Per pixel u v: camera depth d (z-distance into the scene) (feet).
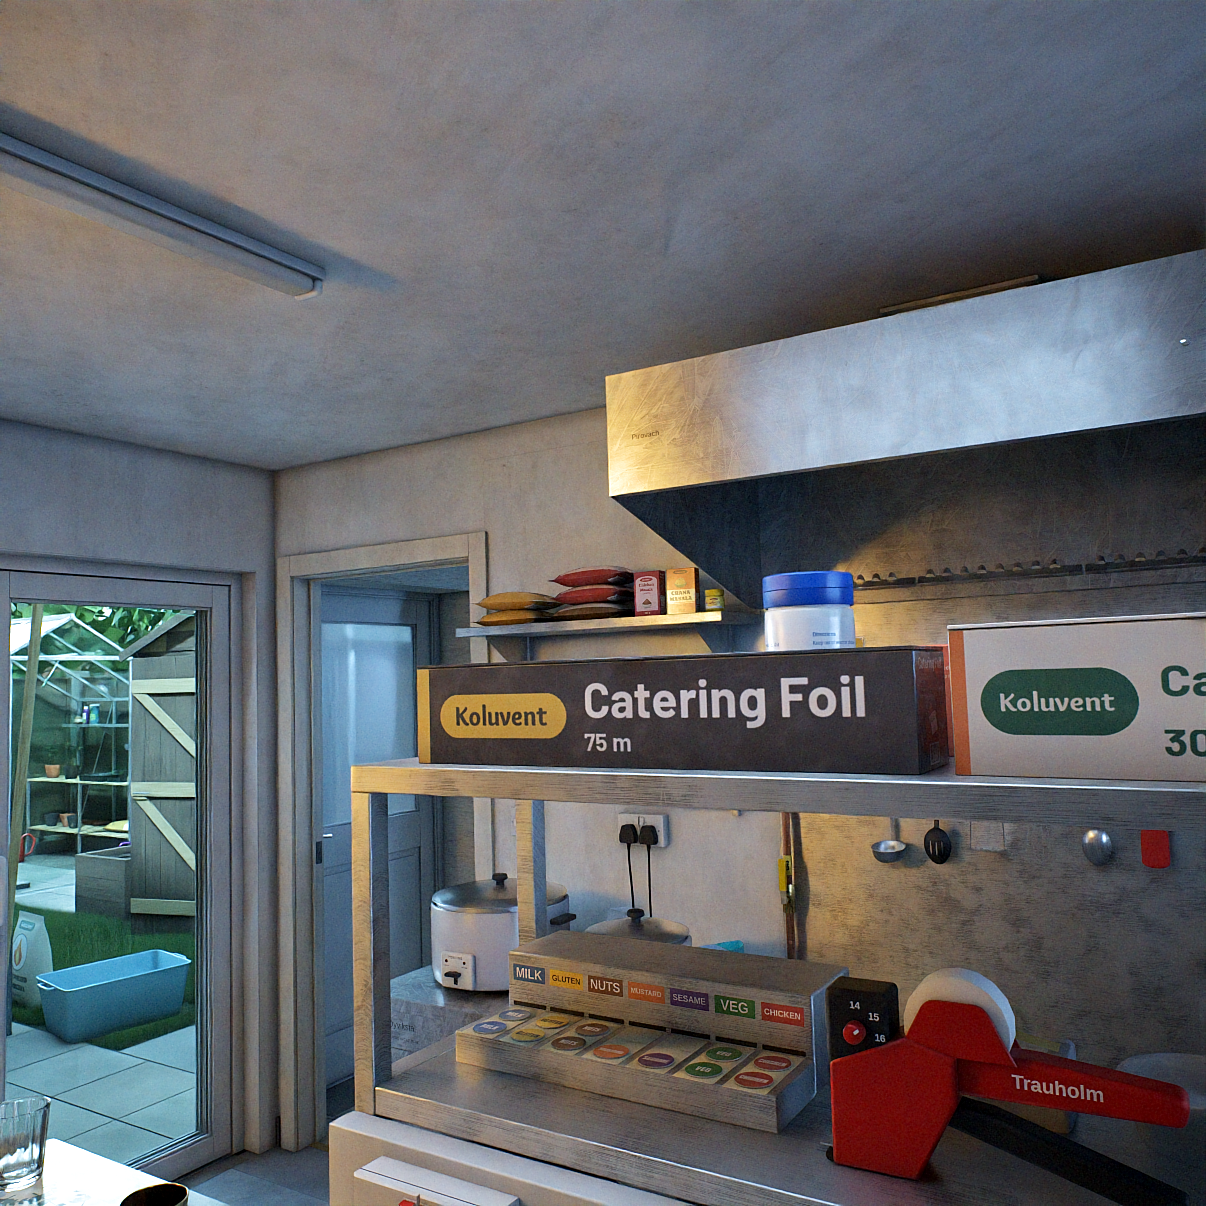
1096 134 5.107
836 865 8.545
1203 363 5.002
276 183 5.351
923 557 8.147
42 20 3.998
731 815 9.075
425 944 15.367
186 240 5.639
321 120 4.767
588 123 4.863
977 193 5.707
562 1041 3.079
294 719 12.137
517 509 10.501
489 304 7.170
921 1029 2.398
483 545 10.661
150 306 7.014
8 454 9.813
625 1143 2.623
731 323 7.712
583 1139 2.654
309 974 12.067
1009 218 6.040
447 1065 3.192
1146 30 4.275
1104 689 2.165
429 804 15.639
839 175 5.450
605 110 4.755
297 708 12.170
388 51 4.261
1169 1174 2.381
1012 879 7.808
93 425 10.105
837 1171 2.444
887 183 5.557
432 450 11.165
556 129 4.907
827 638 2.987
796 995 2.923
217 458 11.725
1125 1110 2.198
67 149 4.953
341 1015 13.902
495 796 2.851
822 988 2.973
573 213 5.802
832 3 4.040
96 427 10.185
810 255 6.491
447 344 7.995
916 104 4.785
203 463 11.677
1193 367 5.024
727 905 9.056
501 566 10.578
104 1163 5.153
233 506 11.991
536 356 8.361
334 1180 2.969
